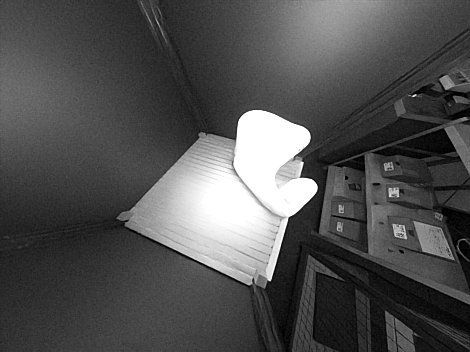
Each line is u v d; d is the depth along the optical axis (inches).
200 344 7.62
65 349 5.72
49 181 9.78
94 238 13.56
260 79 12.77
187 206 19.73
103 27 8.49
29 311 6.51
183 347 7.21
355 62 9.19
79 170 11.16
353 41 8.25
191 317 8.98
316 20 7.93
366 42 8.11
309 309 31.01
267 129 7.13
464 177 44.90
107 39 8.91
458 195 41.30
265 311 10.49
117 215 17.64
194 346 7.42
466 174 45.56
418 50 7.72
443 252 21.42
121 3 8.69
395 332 16.11
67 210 11.83
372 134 34.87
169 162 22.53
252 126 7.60
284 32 8.93
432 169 46.85
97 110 10.29
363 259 38.93
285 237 42.39
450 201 40.24
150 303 8.95
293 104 14.26
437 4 6.19
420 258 23.94
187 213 19.26
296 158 22.94
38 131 8.17
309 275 34.51
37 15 6.41
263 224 18.10
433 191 31.25
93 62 8.85
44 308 6.81
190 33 10.94
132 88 11.76
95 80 9.36
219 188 21.23
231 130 24.32
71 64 8.06
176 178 22.37
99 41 8.63
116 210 17.05
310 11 7.68
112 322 7.21
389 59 8.48
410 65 8.42
